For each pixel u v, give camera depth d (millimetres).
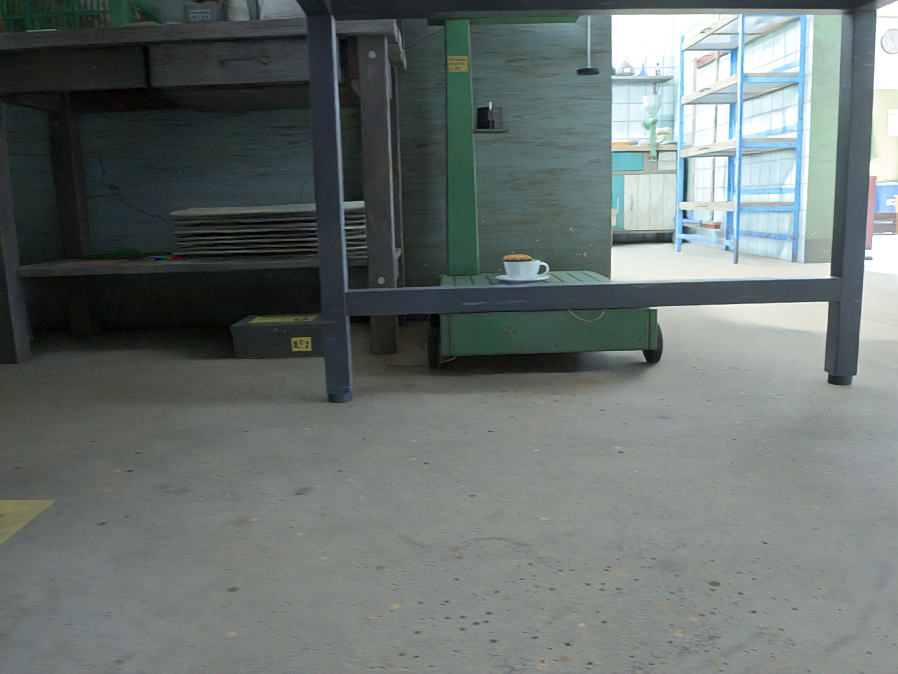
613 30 6323
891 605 698
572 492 1008
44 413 1474
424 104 2384
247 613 725
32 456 1211
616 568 796
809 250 4182
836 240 1490
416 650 659
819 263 4177
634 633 674
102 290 2480
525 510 954
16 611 732
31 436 1321
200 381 1718
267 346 1952
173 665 642
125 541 890
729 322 2310
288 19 1801
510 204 2444
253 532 909
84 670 635
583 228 2461
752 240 4894
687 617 696
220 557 845
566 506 963
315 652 659
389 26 1807
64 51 1843
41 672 631
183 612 729
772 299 1480
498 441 1232
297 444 1245
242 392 1605
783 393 1471
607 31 2349
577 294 1469
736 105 5068
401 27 2314
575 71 2370
